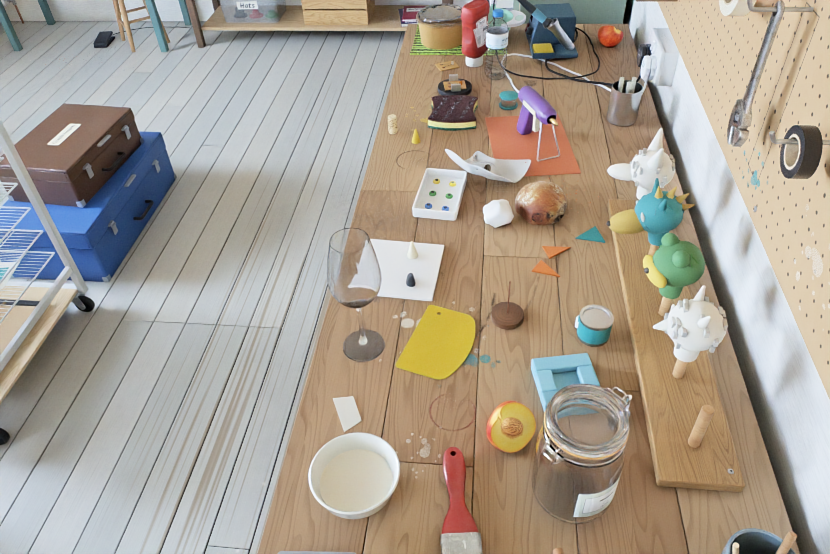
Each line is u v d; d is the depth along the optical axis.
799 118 0.868
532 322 1.117
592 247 1.253
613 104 1.548
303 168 3.132
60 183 2.471
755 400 1.027
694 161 1.384
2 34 4.512
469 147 1.531
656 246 1.156
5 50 4.308
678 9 1.465
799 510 0.873
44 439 2.062
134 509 1.878
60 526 1.846
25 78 3.985
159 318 2.433
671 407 0.958
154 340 2.353
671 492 0.880
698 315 0.896
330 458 0.907
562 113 1.627
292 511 0.883
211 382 2.202
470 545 0.822
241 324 2.393
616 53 1.861
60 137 2.603
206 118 3.529
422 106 1.683
